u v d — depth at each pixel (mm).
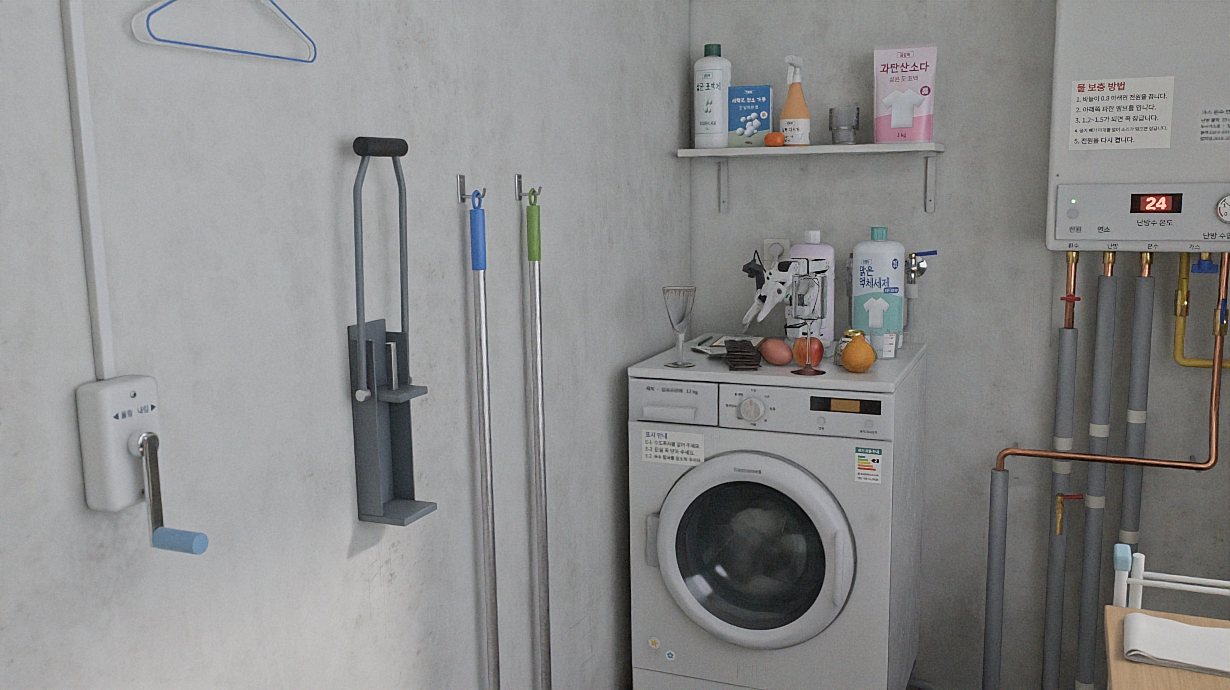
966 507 2787
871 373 2296
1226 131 2223
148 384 1168
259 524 1406
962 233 2687
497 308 1972
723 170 2895
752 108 2727
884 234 2576
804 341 2366
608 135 2408
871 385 2203
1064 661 2748
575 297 2286
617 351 2517
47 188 1091
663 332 2802
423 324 1745
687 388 2364
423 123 1718
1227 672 1322
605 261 2426
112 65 1157
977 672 2841
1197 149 2249
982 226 2666
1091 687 2659
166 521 1258
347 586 1589
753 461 2292
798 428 2277
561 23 2162
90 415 1122
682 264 2917
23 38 1058
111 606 1190
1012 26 2570
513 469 2060
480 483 1944
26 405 1080
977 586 2806
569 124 2218
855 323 2617
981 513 2774
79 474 1143
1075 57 2314
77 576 1146
